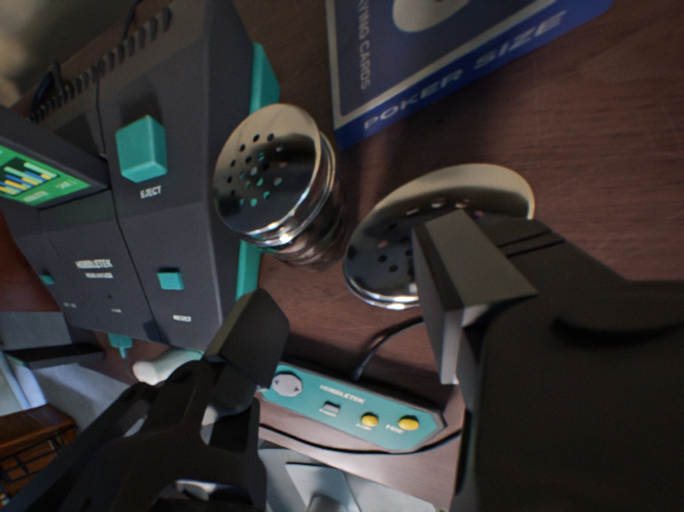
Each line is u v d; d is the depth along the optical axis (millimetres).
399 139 115
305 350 188
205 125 97
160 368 195
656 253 93
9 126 99
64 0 193
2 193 155
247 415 54
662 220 89
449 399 151
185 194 114
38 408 2584
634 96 82
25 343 2193
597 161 91
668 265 92
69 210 163
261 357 59
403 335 149
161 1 140
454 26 84
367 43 96
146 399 52
